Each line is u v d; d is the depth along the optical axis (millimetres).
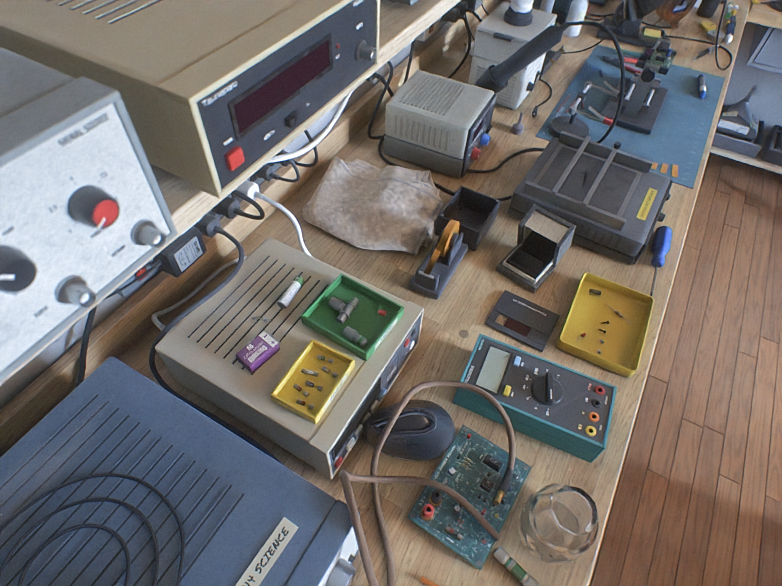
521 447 632
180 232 320
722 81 1215
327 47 342
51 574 404
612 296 786
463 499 558
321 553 418
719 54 1305
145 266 656
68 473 454
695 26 1406
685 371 1602
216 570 409
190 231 656
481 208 887
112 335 671
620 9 1378
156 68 274
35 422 618
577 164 899
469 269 817
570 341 732
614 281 809
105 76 281
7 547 415
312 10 323
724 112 2059
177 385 673
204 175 298
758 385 1577
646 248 857
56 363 628
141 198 256
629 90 1129
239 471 459
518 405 617
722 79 1221
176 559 413
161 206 268
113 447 469
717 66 1232
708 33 1348
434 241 854
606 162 868
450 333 737
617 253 822
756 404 1536
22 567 406
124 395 503
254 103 301
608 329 747
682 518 1322
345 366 587
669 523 1313
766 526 1315
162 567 409
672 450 1438
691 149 1036
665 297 790
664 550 1273
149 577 404
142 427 483
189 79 267
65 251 230
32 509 434
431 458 609
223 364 589
